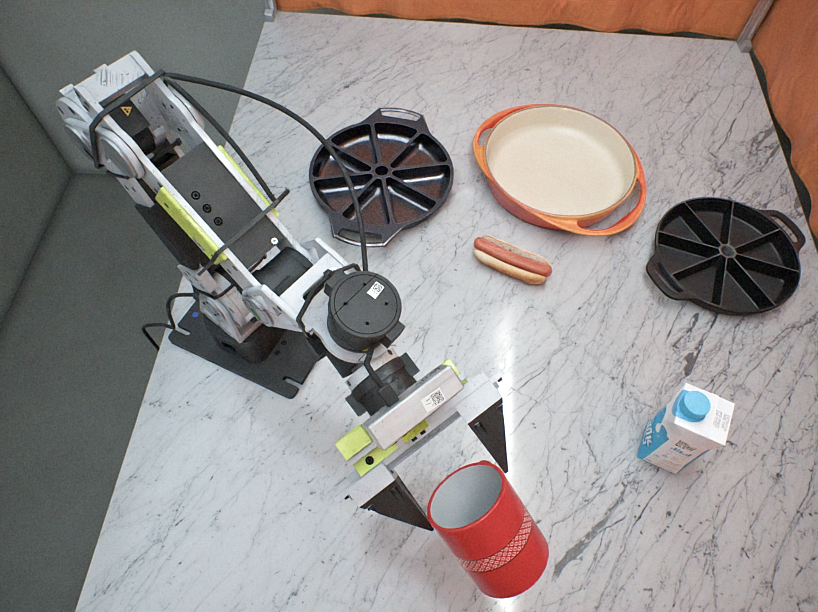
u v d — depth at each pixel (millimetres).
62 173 2081
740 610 693
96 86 500
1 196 1787
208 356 830
